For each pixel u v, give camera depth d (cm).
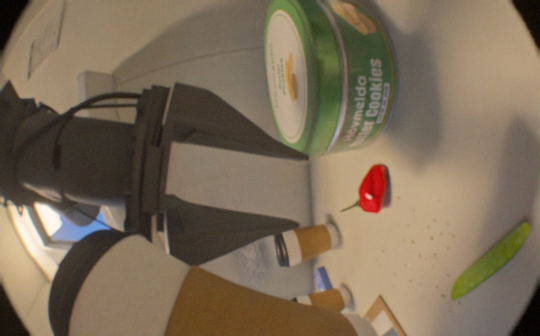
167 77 28.7
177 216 10.1
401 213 14.4
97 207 12.7
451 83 6.9
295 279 51.3
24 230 23.8
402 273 13.9
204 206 13.1
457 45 5.2
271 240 44.2
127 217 7.4
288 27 12.9
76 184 6.3
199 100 7.8
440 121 8.8
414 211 12.7
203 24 26.6
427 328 8.2
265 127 35.4
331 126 13.2
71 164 5.9
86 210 10.6
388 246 16.5
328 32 9.8
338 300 25.1
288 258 27.0
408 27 8.4
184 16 25.1
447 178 8.9
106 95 7.2
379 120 13.9
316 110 12.2
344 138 15.0
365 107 12.7
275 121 26.4
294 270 49.6
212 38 28.0
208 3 25.1
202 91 7.9
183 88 7.4
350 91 11.6
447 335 5.3
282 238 28.5
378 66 11.1
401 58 10.5
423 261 11.1
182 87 7.3
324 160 31.0
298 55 12.8
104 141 7.3
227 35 28.4
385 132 15.3
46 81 17.9
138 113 7.5
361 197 17.4
